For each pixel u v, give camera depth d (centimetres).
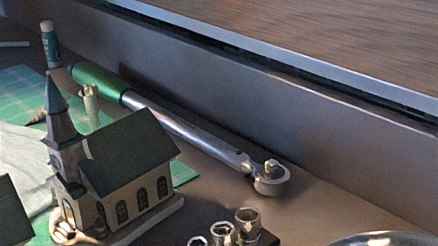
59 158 43.6
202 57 61.6
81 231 46.5
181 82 66.8
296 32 49.1
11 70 82.5
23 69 82.5
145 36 69.4
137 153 46.9
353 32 44.3
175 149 48.7
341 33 45.3
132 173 45.8
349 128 48.4
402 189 46.3
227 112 61.7
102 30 77.9
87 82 72.2
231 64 58.0
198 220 49.3
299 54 49.7
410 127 43.5
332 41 46.3
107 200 44.4
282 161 56.8
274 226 47.9
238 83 58.3
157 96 72.1
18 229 39.9
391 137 45.2
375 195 48.9
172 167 56.5
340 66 46.6
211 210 50.5
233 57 58.4
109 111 69.2
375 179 48.2
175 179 54.6
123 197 45.8
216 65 60.1
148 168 46.6
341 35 45.3
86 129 64.6
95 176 44.3
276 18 50.4
